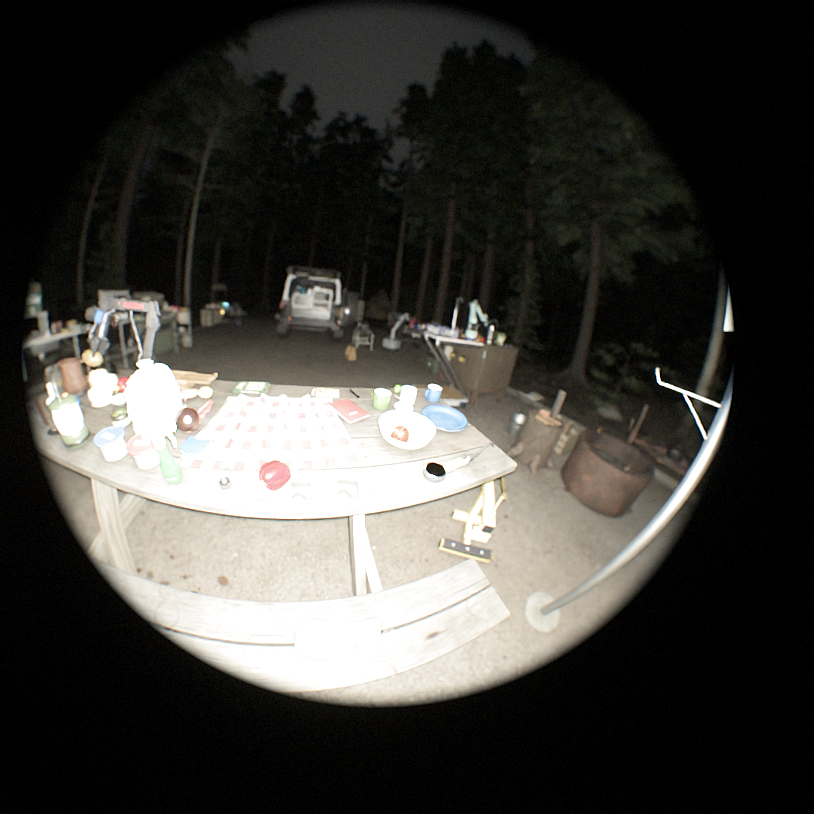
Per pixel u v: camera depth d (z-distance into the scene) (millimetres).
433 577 412
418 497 472
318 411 849
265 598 430
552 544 689
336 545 789
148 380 403
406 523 977
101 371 526
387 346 5814
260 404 771
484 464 610
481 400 2980
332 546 779
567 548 624
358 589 422
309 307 5005
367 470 558
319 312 4882
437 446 709
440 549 800
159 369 480
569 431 1657
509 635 279
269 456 530
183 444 424
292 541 756
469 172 7347
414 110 7865
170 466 311
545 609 321
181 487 317
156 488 275
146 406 390
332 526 903
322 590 537
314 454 587
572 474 1130
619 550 434
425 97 7453
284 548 704
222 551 566
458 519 996
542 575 521
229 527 709
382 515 1025
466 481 532
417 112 8112
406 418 827
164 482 303
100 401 391
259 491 388
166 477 301
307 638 199
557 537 725
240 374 2675
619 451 1064
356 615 286
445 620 268
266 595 445
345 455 609
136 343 1934
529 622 305
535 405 2816
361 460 597
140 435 340
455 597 336
